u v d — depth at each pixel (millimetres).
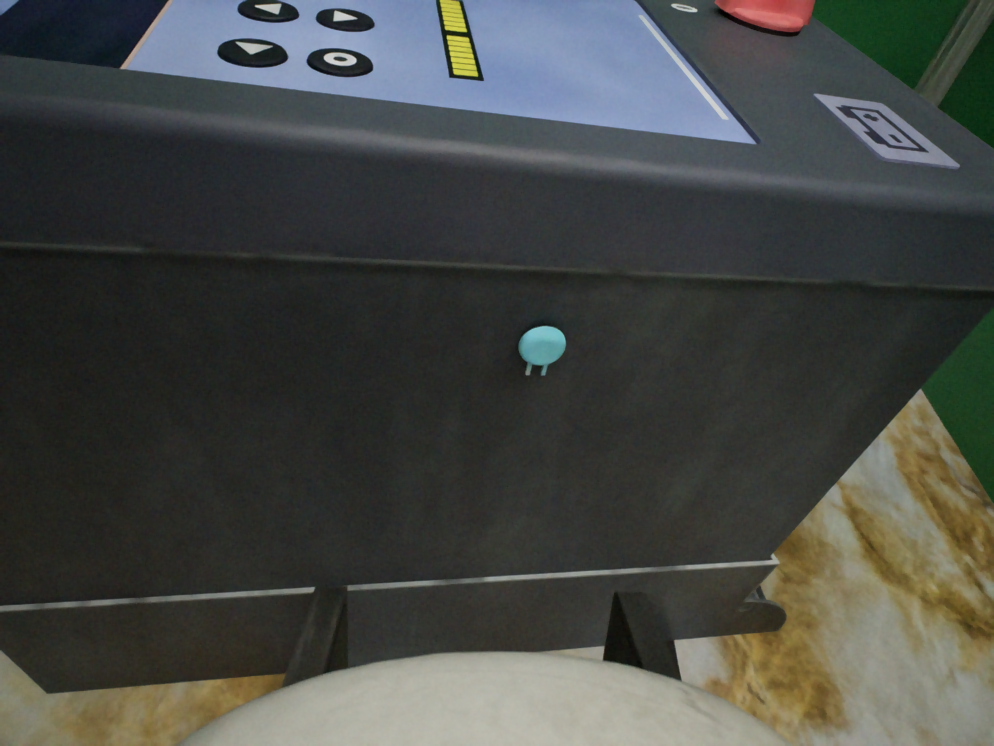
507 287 168
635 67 200
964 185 175
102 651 283
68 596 250
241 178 135
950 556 453
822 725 356
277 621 286
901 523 467
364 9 198
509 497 243
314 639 75
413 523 246
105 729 301
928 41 576
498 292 169
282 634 296
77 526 218
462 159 139
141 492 209
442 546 263
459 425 207
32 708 302
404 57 176
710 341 195
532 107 166
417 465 220
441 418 203
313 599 82
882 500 480
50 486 200
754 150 165
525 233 155
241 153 131
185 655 298
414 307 169
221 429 193
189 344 167
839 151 176
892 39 574
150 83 132
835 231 168
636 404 212
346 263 156
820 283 183
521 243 157
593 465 235
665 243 163
